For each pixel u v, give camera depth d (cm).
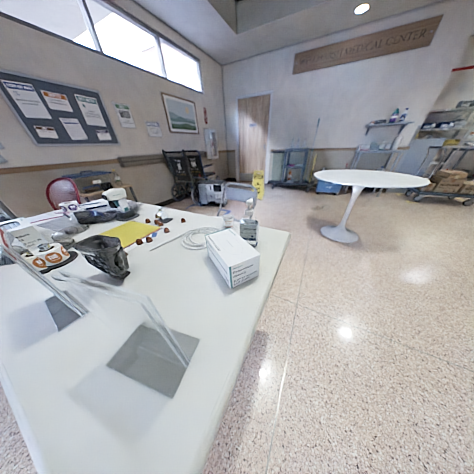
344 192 355.5
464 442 61.2
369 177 153.8
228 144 464.6
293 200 325.9
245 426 66.3
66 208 93.5
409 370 80.7
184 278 44.4
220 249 42.1
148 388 24.3
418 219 231.9
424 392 73.6
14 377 26.0
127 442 19.9
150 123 256.8
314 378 79.1
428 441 61.6
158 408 22.4
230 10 245.0
